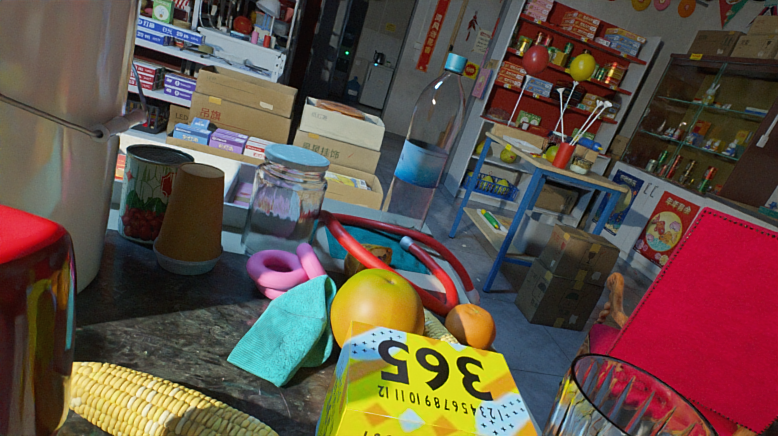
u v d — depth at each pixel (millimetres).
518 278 2890
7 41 282
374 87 8713
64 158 348
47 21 295
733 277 1147
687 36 4475
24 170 325
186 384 375
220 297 499
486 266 2911
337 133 2032
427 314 515
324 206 865
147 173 517
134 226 538
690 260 1181
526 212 2665
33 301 156
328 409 330
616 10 4257
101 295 443
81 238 401
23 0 279
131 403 298
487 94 4121
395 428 265
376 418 261
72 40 315
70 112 337
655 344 1317
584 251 2236
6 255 147
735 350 1213
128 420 296
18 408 165
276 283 502
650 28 4381
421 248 764
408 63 5962
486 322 532
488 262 2989
